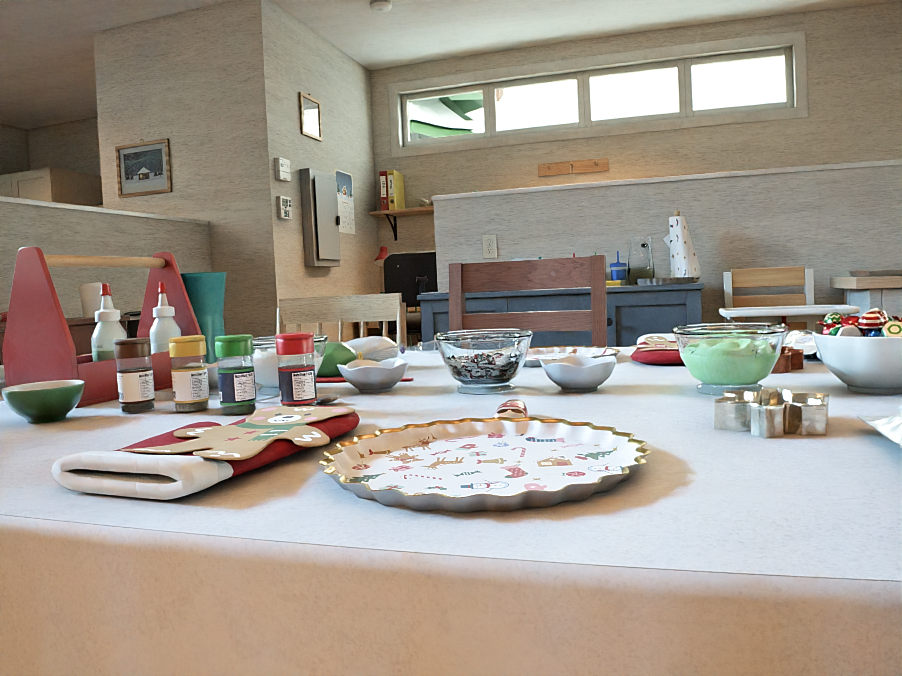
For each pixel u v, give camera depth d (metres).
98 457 0.445
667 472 0.446
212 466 0.441
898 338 0.640
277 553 0.355
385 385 0.854
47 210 2.923
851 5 4.245
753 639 0.288
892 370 0.654
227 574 0.366
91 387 0.862
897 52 4.210
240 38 3.859
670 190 3.113
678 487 0.412
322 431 0.567
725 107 4.615
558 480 0.439
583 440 0.544
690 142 4.637
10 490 0.468
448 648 0.331
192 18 3.942
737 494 0.392
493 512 0.385
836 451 0.472
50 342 0.843
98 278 3.201
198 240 3.927
